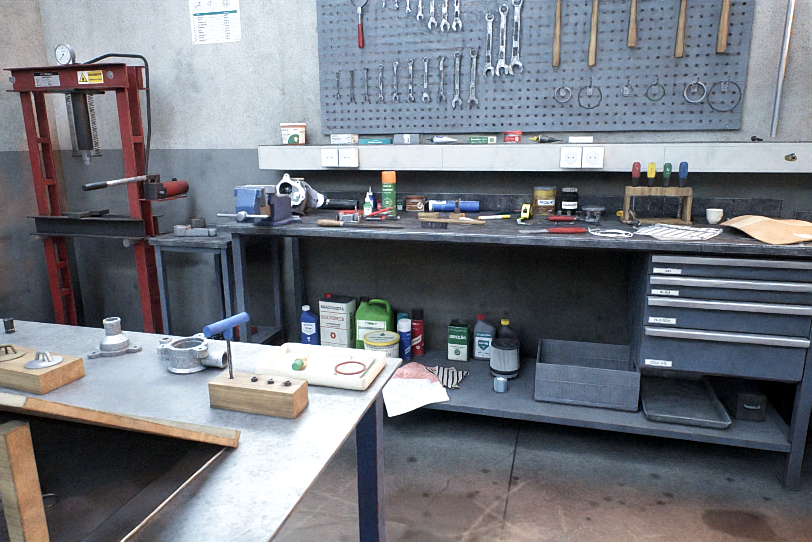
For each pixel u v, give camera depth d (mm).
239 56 2934
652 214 2543
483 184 2733
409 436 2425
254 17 2864
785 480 2039
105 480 678
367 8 2680
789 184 2380
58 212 3126
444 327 2954
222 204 3158
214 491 654
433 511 1940
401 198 2848
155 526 596
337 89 2796
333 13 2730
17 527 475
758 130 2368
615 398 2261
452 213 2473
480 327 2753
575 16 2444
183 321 3412
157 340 1145
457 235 2106
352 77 2774
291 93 2900
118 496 647
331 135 2734
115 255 3443
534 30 2501
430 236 2135
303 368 991
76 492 655
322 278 3088
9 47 3044
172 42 3021
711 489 2042
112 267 3470
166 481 667
